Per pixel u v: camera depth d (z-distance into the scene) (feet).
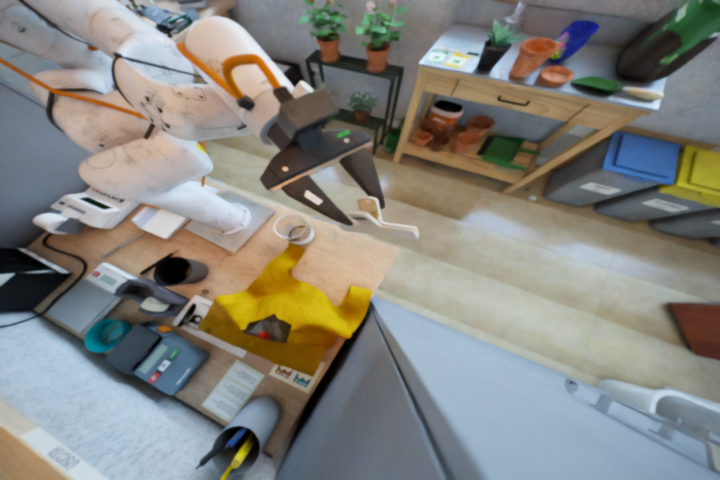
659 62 2.412
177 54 0.972
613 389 3.374
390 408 0.490
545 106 2.961
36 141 1.775
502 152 4.637
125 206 2.022
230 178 5.589
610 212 4.556
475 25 3.249
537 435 0.394
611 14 2.726
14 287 1.616
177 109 0.749
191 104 0.767
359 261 1.811
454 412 0.348
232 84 0.604
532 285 4.255
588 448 0.435
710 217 3.749
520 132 4.692
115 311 1.762
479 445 0.279
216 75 0.658
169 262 1.658
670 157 3.533
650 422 1.424
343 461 0.550
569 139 4.426
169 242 1.966
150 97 0.734
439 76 3.122
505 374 0.963
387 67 3.969
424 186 5.207
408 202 5.070
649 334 3.852
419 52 3.970
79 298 1.729
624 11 2.666
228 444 1.061
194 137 0.856
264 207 2.012
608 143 3.842
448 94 3.322
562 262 4.388
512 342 3.915
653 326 3.894
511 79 2.786
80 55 1.118
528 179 4.318
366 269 1.784
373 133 5.903
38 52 1.050
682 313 3.766
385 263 1.794
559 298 4.144
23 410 1.115
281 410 1.461
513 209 4.869
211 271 1.845
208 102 0.802
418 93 3.477
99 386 1.406
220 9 4.208
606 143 3.892
